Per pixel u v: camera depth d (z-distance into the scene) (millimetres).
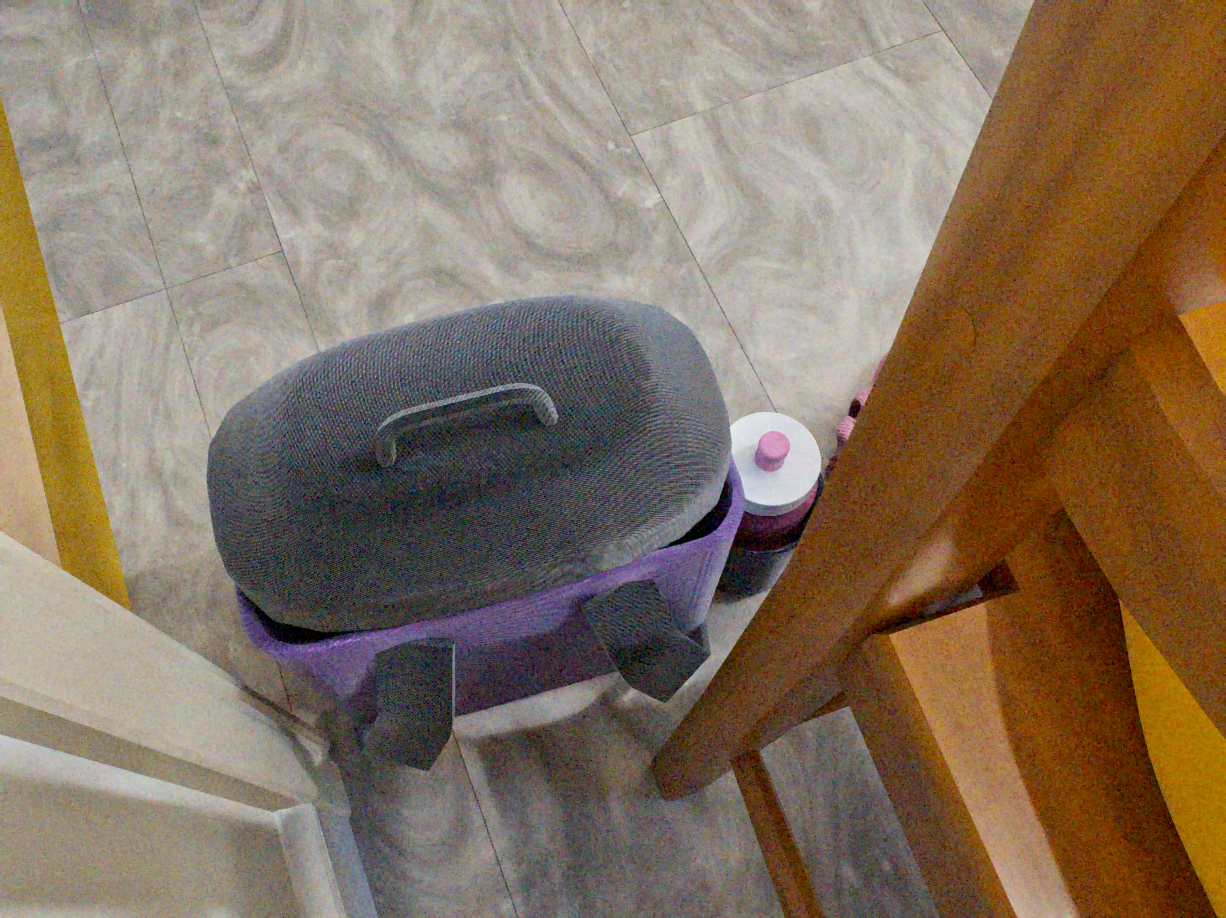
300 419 439
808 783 692
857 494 243
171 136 897
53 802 330
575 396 443
